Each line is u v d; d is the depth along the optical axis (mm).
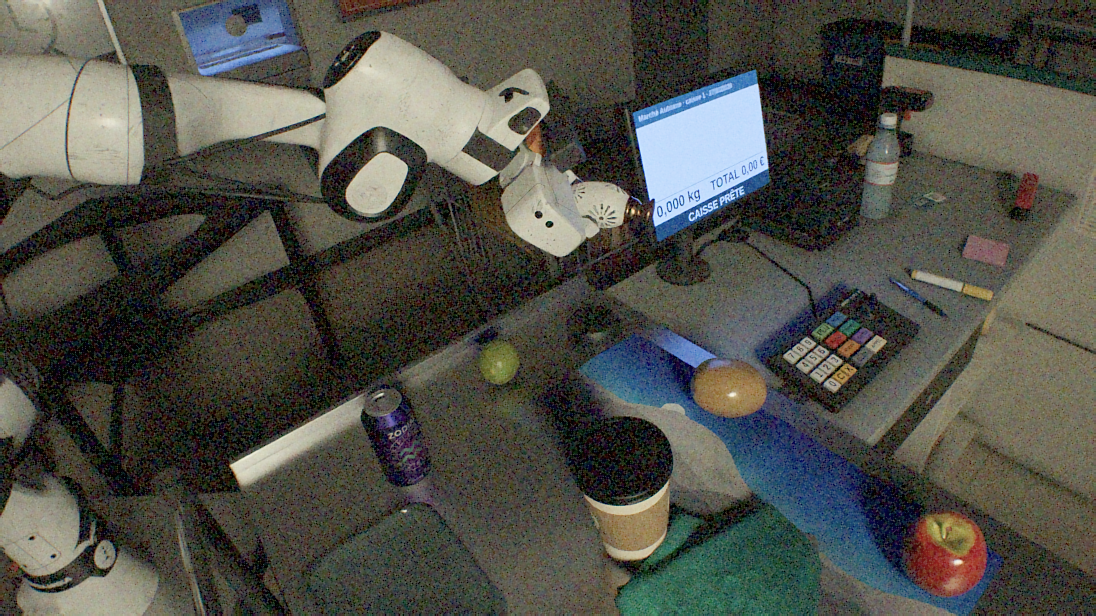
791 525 574
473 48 3057
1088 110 1107
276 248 2833
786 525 575
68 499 676
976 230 1122
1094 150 1130
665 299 1050
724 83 927
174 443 2070
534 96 558
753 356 901
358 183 548
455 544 632
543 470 719
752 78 964
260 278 2834
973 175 1323
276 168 2684
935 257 1060
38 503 625
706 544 568
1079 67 2965
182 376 2407
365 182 550
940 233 1127
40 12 1867
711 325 975
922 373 824
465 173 597
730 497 647
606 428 567
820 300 995
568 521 655
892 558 561
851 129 3820
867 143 1389
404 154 545
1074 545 1344
